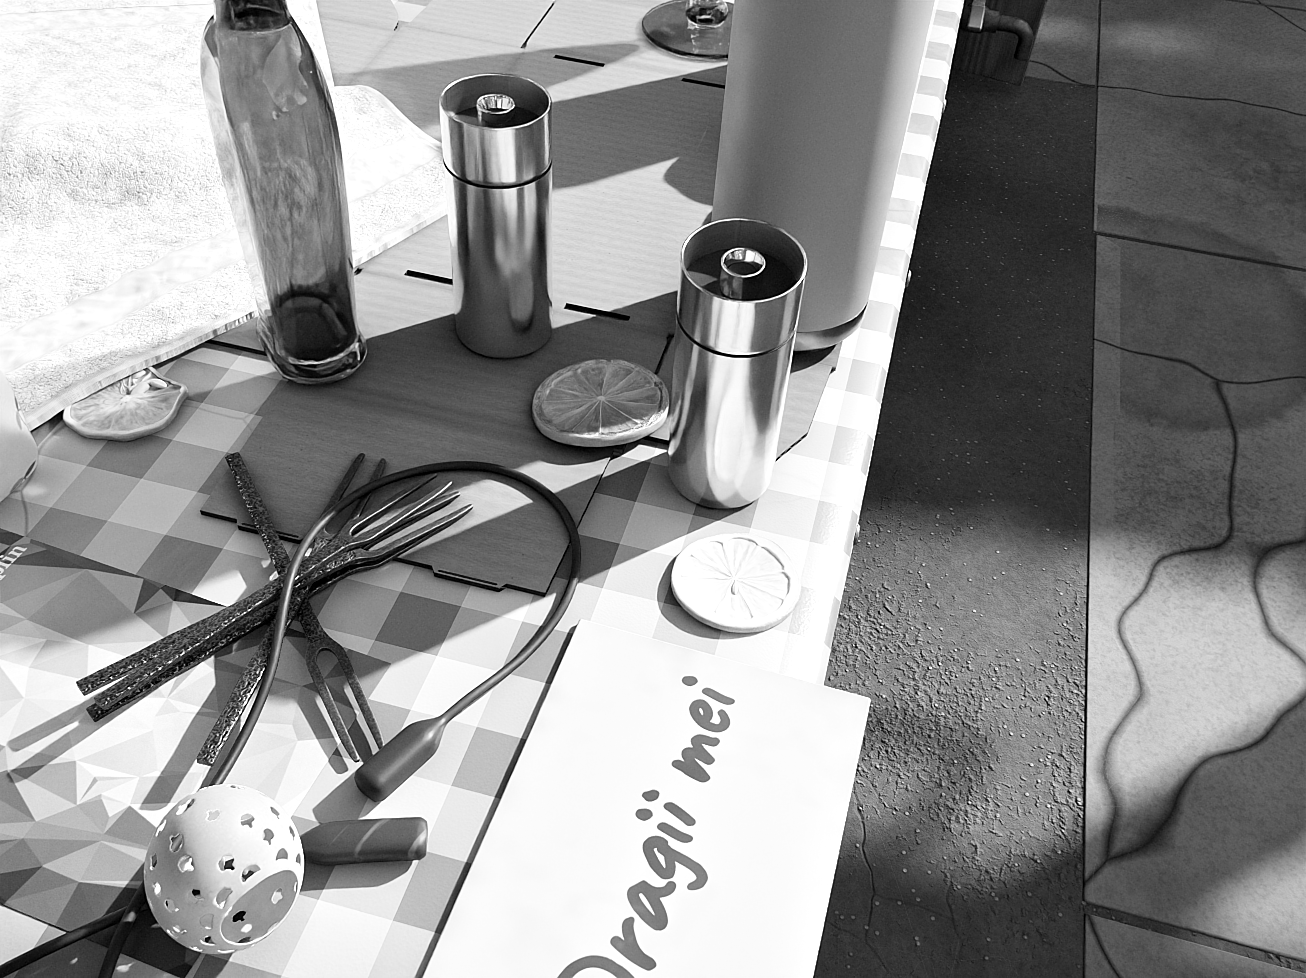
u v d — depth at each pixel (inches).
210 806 14.01
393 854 15.94
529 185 20.75
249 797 14.32
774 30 19.34
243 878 15.64
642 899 15.93
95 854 16.09
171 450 21.23
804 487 21.45
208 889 13.74
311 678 18.13
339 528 20.04
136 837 16.28
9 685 17.79
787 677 18.47
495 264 21.61
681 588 19.49
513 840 16.40
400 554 19.69
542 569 19.67
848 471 21.79
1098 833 50.43
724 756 17.46
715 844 16.52
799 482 21.53
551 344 23.57
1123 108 92.63
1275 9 105.68
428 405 22.21
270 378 22.65
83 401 21.74
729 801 16.98
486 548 19.91
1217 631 58.14
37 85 28.57
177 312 23.33
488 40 31.90
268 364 22.91
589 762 17.28
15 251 24.32
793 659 18.87
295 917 15.66
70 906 15.61
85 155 25.03
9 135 26.57
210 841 13.77
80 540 19.74
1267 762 53.28
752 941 15.63
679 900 15.95
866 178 20.97
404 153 27.55
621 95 30.32
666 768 17.28
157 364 22.74
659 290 24.94
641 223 26.56
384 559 19.53
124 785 16.79
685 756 17.43
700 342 18.17
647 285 25.04
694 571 19.84
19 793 16.64
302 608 18.67
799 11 18.91
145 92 28.77
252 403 22.16
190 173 25.77
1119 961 46.76
